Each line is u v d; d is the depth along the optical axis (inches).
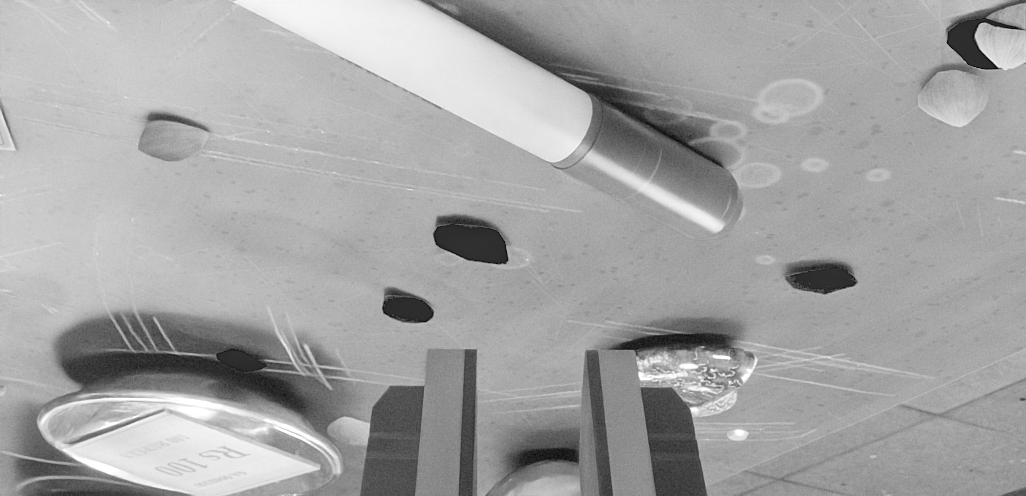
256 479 18.70
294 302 15.45
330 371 17.35
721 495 133.26
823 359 16.01
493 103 10.30
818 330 15.26
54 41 10.93
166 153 12.31
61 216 13.84
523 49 10.71
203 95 11.58
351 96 11.48
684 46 10.53
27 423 20.30
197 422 16.78
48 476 22.94
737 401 17.43
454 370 6.80
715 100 11.19
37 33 10.83
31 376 18.35
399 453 6.45
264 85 11.39
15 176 13.10
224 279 15.00
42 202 13.58
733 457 19.48
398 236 13.79
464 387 6.67
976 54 10.25
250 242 14.12
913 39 10.22
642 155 11.09
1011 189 12.15
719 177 11.67
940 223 12.82
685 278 14.26
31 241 14.43
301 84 11.35
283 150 12.36
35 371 18.16
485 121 10.46
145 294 15.52
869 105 11.09
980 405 107.47
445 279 14.64
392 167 12.53
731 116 11.39
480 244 13.52
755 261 13.80
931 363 15.94
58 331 16.76
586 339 15.88
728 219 11.75
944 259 13.49
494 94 10.26
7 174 13.07
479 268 14.35
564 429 18.79
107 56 11.10
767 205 12.74
